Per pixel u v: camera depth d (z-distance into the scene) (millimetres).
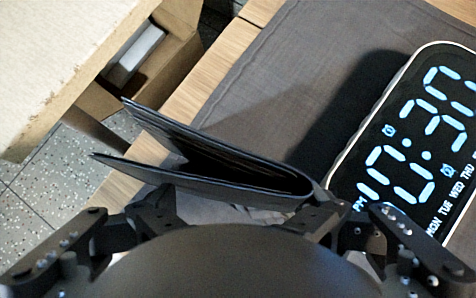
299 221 108
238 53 258
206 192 178
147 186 231
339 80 242
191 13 955
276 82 246
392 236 110
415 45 246
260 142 233
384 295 86
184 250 50
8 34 261
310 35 256
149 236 108
